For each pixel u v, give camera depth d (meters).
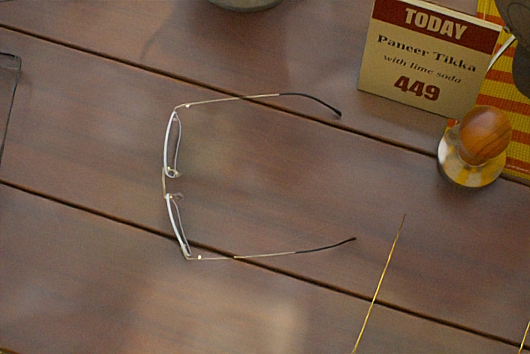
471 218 0.989
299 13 1.042
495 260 0.979
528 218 0.988
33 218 0.993
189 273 0.979
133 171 1.003
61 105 1.021
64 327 0.967
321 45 1.033
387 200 0.994
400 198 0.995
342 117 1.015
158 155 1.007
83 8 1.046
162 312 0.970
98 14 1.044
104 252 0.984
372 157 1.005
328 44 1.033
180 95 1.022
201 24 1.040
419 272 0.977
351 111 1.016
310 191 0.997
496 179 0.998
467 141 0.912
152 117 1.017
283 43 1.034
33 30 1.040
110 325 0.967
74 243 0.987
